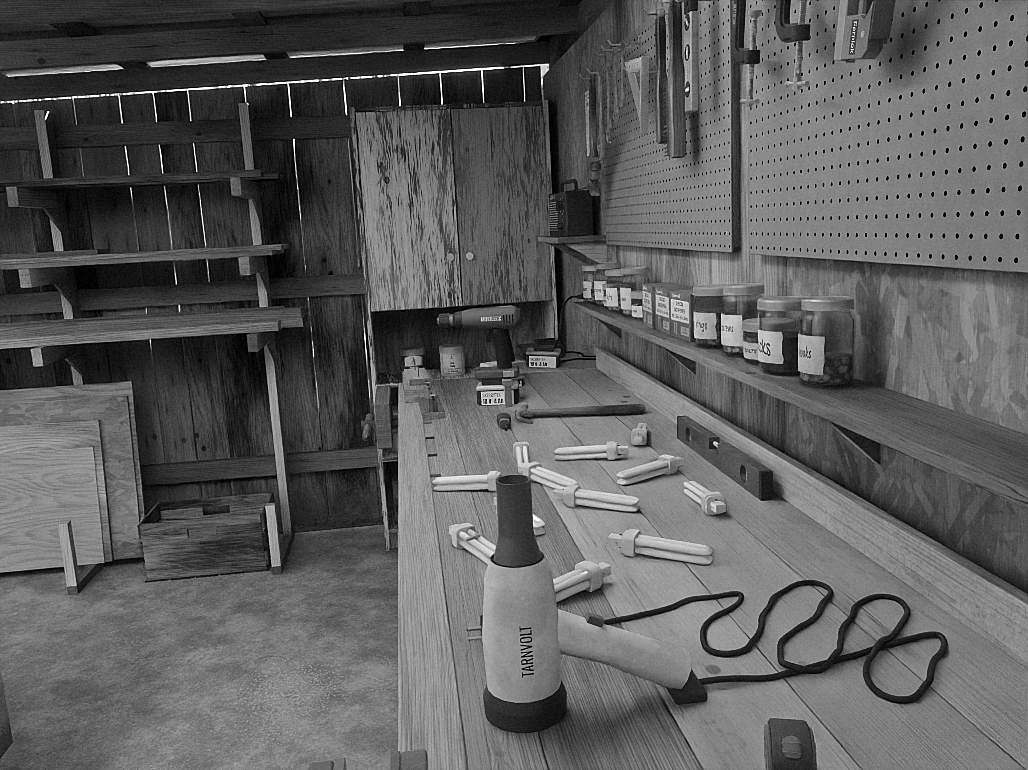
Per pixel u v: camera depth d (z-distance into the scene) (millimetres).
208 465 3849
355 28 3058
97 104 3572
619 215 2562
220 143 3660
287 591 3340
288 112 3674
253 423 3881
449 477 1616
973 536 1065
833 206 1303
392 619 3052
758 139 1552
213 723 2455
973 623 983
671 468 1630
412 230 3494
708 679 894
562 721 850
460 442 1972
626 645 860
